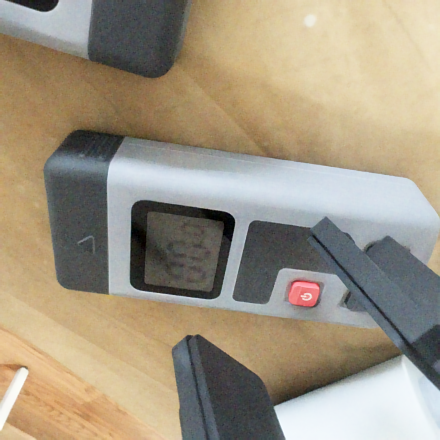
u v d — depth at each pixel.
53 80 0.124
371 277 0.073
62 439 2.024
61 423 1.933
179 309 0.181
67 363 0.208
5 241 0.162
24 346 1.597
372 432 0.164
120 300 0.179
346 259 0.080
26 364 1.667
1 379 1.737
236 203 0.117
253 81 0.121
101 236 0.126
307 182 0.123
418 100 0.123
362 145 0.132
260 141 0.133
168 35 0.092
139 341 0.195
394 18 0.110
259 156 0.133
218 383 0.091
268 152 0.135
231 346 0.194
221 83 0.122
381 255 0.085
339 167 0.137
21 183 0.146
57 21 0.091
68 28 0.092
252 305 0.141
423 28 0.111
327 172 0.131
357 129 0.129
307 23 0.112
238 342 0.193
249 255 0.128
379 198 0.121
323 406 0.184
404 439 0.157
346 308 0.141
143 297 0.141
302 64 0.118
